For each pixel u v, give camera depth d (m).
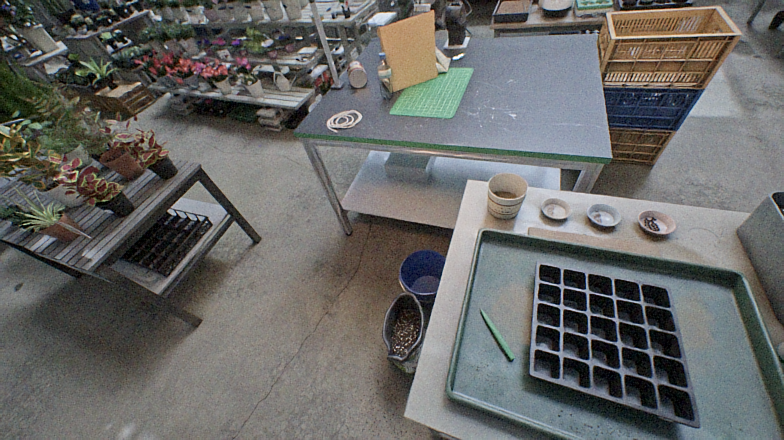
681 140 2.085
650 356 0.596
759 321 0.614
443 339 0.734
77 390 1.639
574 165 1.053
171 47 3.416
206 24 3.273
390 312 1.339
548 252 0.830
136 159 1.456
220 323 1.759
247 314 1.768
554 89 1.270
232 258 2.064
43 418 1.572
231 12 3.097
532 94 1.273
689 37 1.455
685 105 1.675
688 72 1.550
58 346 1.839
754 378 0.587
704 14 1.605
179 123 3.539
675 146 2.059
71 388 1.652
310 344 1.592
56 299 2.087
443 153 1.210
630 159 2.007
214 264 2.056
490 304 0.764
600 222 0.866
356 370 1.472
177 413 1.480
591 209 0.887
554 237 0.850
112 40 4.575
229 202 1.833
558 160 1.055
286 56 2.895
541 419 0.600
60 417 1.561
